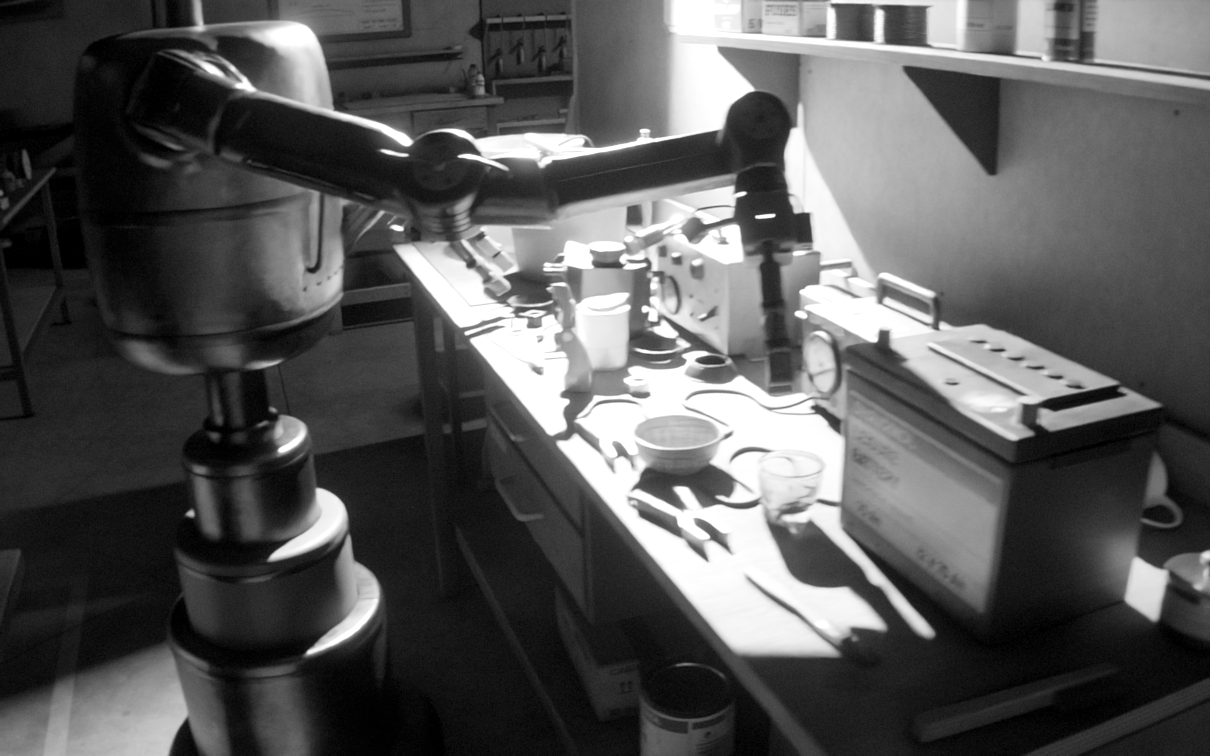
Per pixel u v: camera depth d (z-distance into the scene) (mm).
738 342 1584
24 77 6387
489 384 1801
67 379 4350
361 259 5380
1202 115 1043
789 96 1818
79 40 6442
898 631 914
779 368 1076
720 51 1746
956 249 1493
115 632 2530
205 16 6690
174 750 1825
